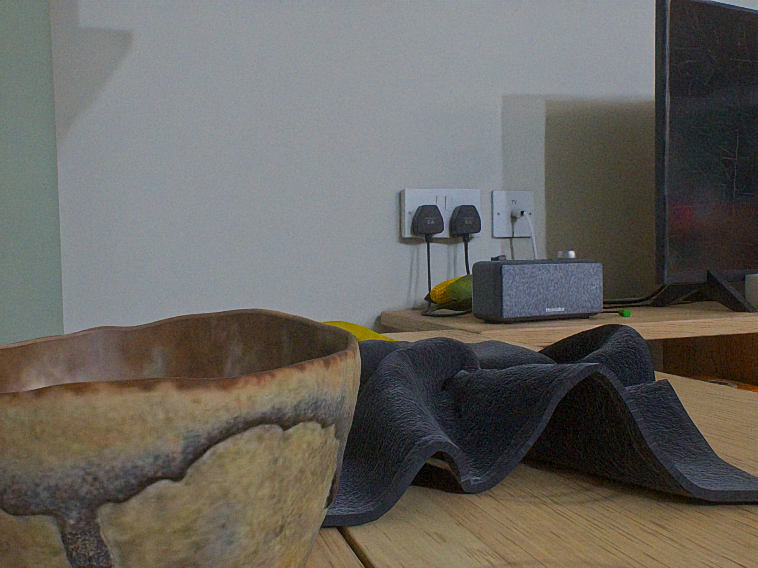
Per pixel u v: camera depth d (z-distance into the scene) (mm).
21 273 718
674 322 935
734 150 1119
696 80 1074
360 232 1204
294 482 122
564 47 1324
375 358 360
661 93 1051
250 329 187
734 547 187
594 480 244
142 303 1093
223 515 113
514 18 1288
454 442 255
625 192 1378
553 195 1326
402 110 1223
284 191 1160
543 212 1320
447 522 207
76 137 1057
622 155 1373
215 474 110
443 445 214
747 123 1132
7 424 100
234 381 109
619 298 1380
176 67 1100
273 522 121
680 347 1344
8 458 100
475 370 293
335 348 164
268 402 113
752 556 182
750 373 1193
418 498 228
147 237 1093
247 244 1143
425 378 282
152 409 103
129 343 187
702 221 1089
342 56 1186
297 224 1169
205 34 1113
